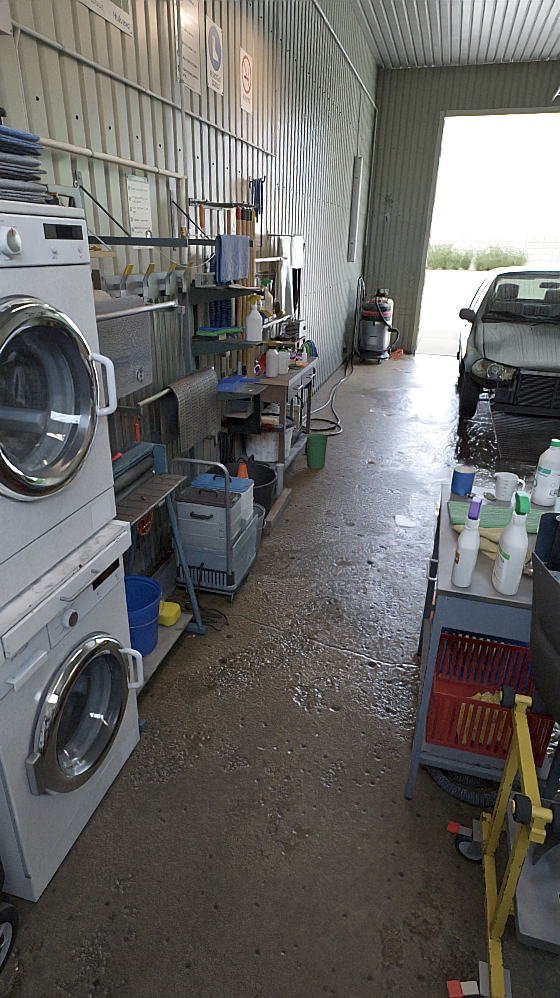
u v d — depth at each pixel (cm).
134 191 258.2
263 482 398.9
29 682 144.6
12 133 123.9
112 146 238.7
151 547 325.0
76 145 216.8
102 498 166.3
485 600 157.7
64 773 158.7
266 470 394.9
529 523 197.7
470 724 183.6
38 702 149.4
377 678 249.7
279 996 145.0
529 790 125.7
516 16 645.2
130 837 181.5
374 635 276.9
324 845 180.5
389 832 184.9
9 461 121.0
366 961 152.3
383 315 867.7
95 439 158.4
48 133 203.5
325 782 201.2
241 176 383.3
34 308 121.7
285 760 209.3
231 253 264.5
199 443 371.3
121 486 216.9
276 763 208.0
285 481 452.2
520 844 127.6
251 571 327.8
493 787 201.3
